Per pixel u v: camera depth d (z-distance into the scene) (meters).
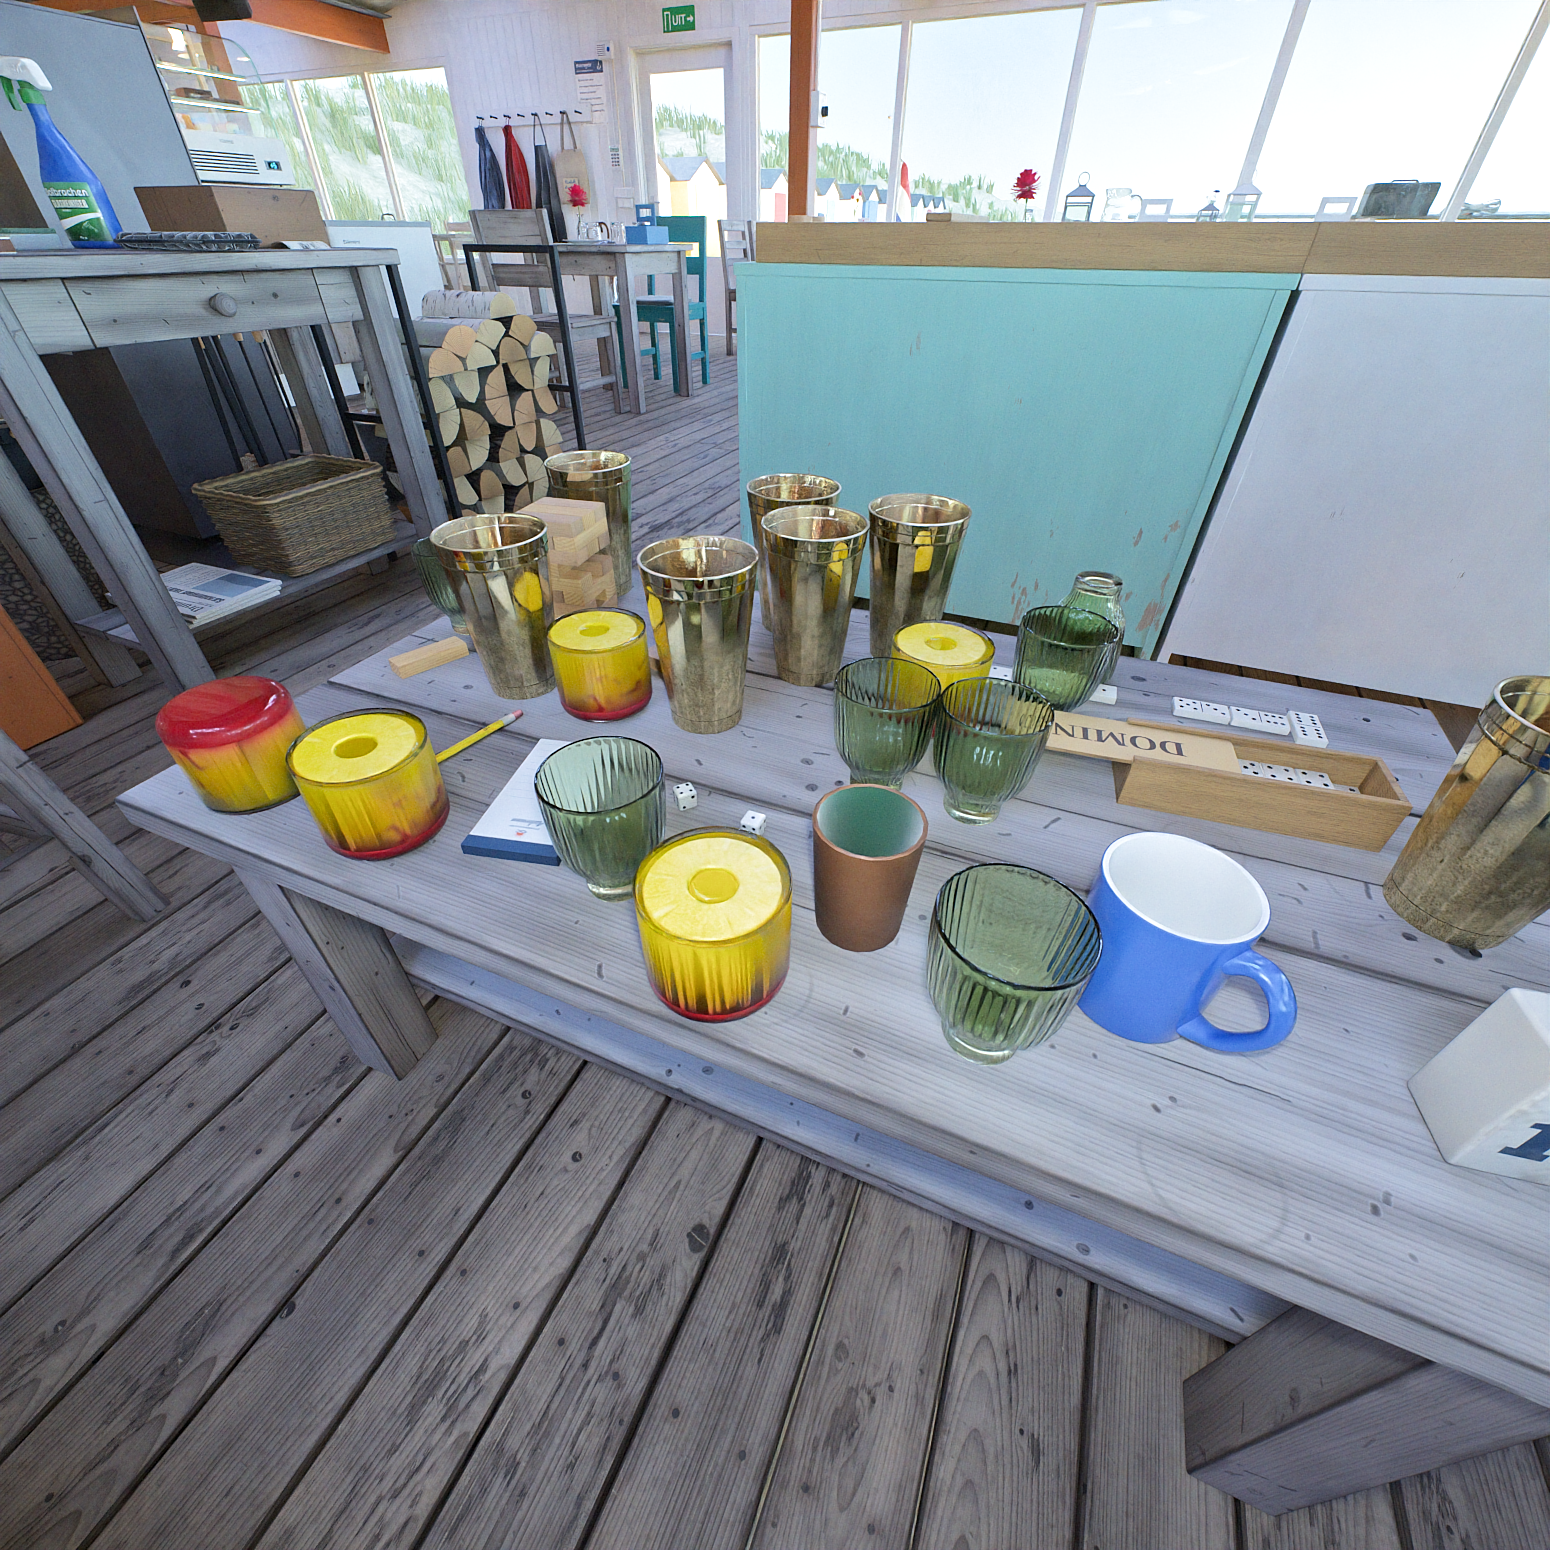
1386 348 1.153
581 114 6.269
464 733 0.650
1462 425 1.168
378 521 1.787
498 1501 0.562
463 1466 0.586
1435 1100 0.361
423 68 6.651
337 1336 0.645
